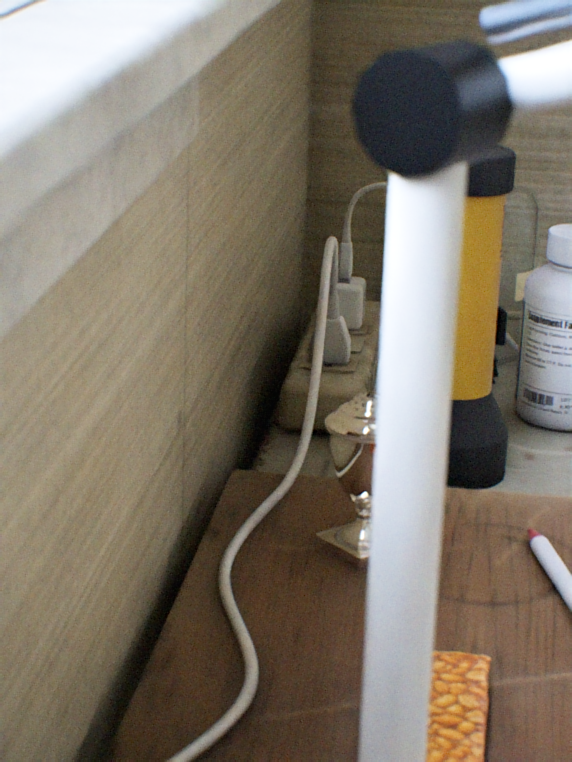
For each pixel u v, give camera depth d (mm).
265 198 1054
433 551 433
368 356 1069
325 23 1233
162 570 800
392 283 411
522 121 1237
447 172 399
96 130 392
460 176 403
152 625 785
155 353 743
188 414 838
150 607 777
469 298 923
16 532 540
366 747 453
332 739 660
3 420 515
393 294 412
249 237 999
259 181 1023
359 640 736
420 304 409
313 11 1231
